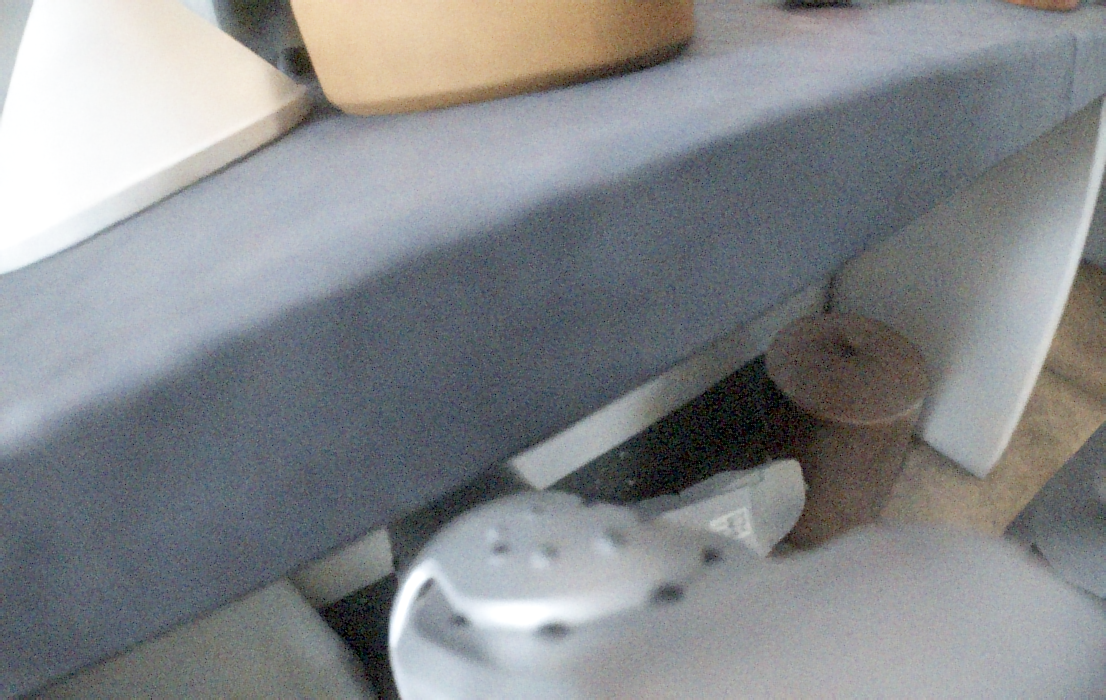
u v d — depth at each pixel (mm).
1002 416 826
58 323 70
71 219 101
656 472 1063
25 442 54
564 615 63
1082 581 115
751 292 112
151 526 68
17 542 57
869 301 1025
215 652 364
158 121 111
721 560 74
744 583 58
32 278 95
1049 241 641
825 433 744
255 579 81
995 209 708
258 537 78
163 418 63
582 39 109
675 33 122
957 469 951
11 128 102
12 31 311
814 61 115
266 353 67
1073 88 200
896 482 969
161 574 72
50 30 100
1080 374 1040
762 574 60
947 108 127
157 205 111
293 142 125
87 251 98
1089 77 215
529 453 857
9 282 100
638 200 87
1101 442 124
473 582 73
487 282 80
